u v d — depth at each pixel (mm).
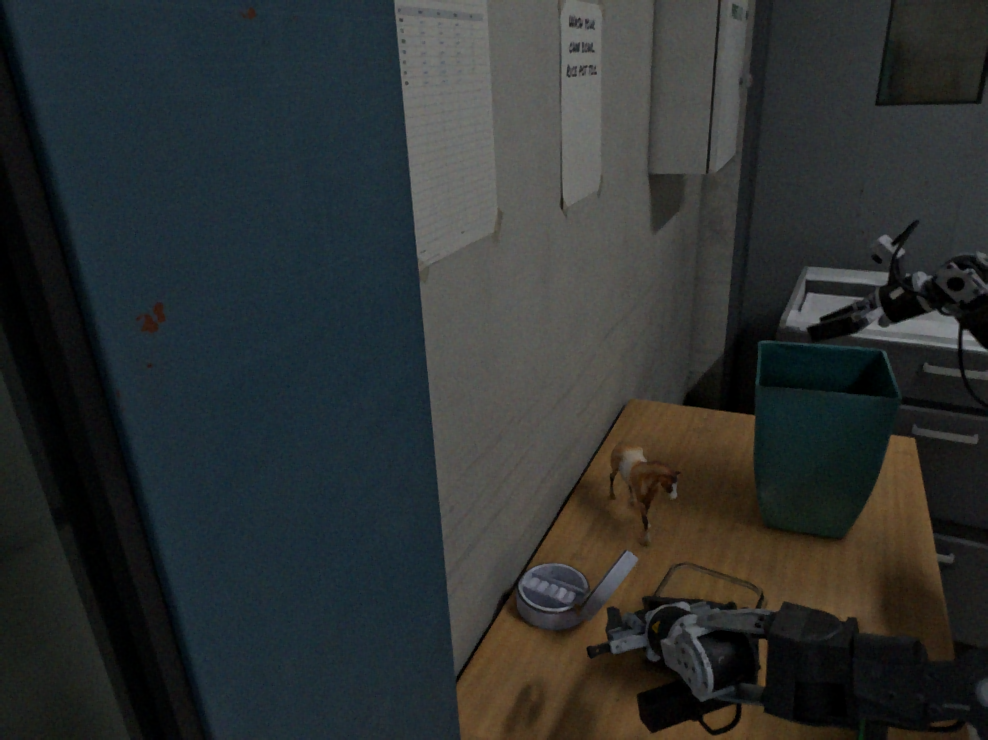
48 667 411
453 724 472
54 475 220
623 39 1322
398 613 382
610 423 1610
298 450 287
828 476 1103
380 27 301
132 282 207
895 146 2215
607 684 918
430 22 699
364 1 289
